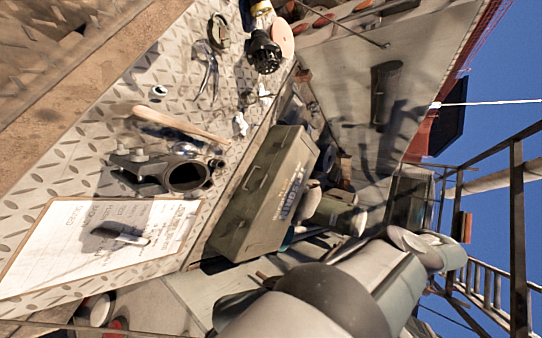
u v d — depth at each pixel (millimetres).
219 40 447
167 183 255
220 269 605
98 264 351
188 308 405
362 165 2309
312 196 1081
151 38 996
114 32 864
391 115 990
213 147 528
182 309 411
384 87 757
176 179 340
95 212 330
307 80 828
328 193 1695
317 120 1191
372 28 604
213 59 453
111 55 878
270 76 678
